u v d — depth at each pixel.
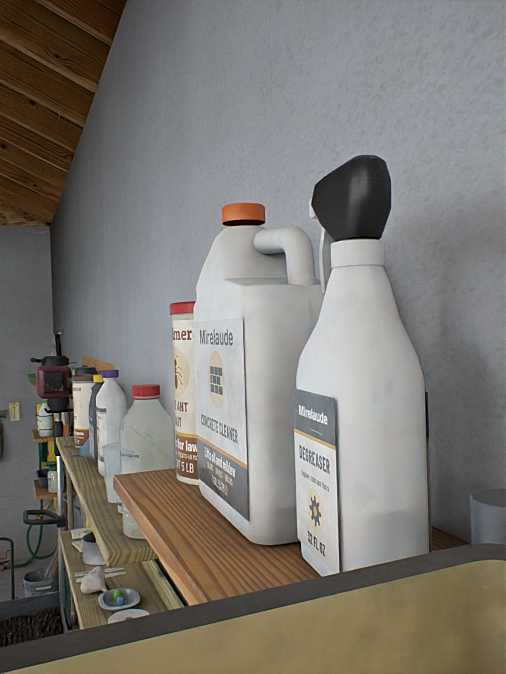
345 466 0.368
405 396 0.366
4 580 4.610
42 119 2.994
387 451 0.363
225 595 0.389
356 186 0.376
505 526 0.294
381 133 0.566
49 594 1.931
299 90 0.720
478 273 0.455
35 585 3.977
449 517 0.495
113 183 1.998
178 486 0.668
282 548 0.469
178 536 0.504
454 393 0.484
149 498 0.623
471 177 0.459
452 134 0.477
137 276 1.673
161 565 1.509
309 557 0.421
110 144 2.029
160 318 1.431
